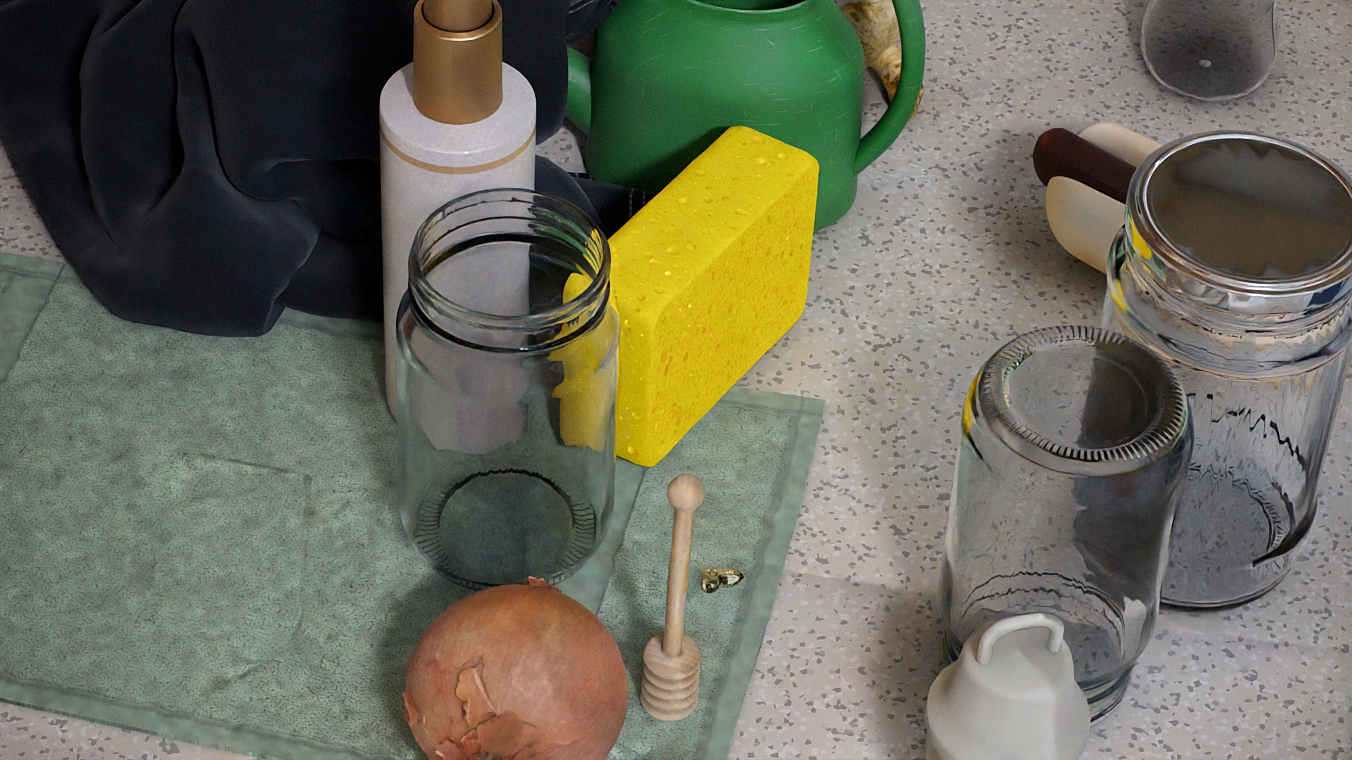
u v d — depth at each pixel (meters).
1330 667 1.236
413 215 1.214
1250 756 1.205
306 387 1.309
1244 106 1.464
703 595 1.243
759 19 1.323
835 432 1.310
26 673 1.200
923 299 1.366
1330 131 1.455
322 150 1.320
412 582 1.240
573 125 1.431
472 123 1.197
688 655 1.187
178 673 1.204
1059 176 1.355
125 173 1.347
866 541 1.270
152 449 1.281
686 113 1.343
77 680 1.199
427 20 1.176
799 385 1.327
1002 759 1.111
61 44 1.411
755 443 1.300
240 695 1.198
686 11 1.327
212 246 1.304
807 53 1.333
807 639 1.234
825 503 1.283
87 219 1.358
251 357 1.319
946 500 1.287
